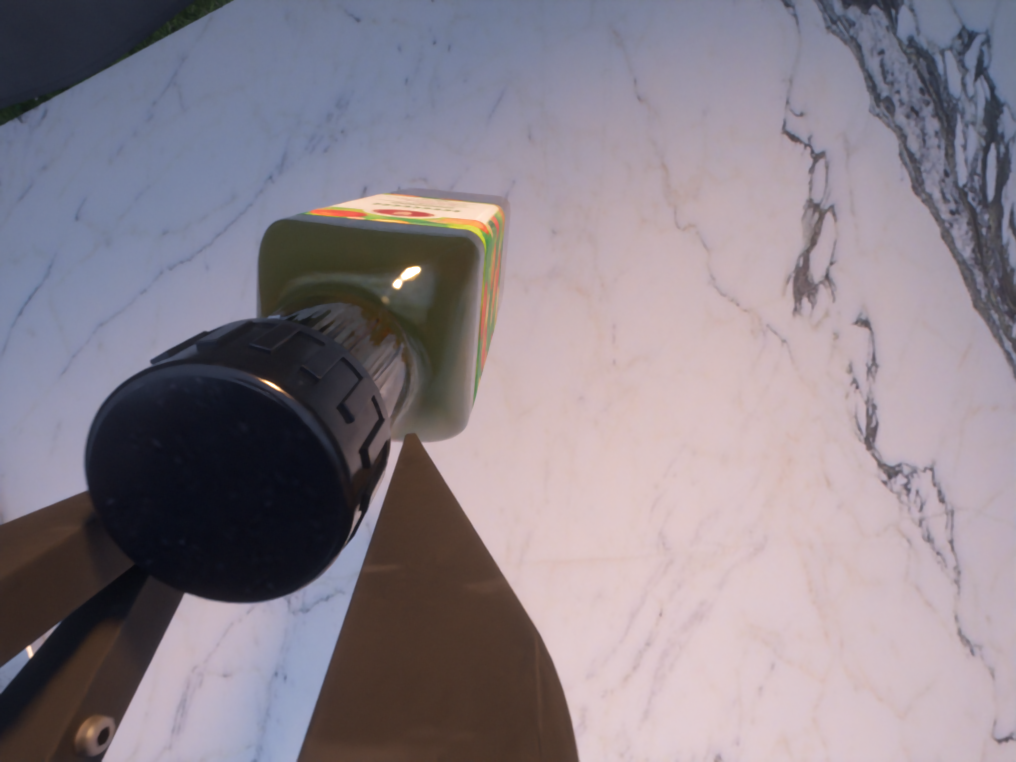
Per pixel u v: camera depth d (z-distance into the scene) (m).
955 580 0.378
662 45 0.437
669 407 0.407
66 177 0.471
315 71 0.461
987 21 0.416
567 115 0.438
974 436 0.387
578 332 0.419
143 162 0.466
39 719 0.078
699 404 0.406
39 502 0.443
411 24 0.458
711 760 0.380
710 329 0.411
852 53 0.423
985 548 0.379
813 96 0.422
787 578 0.388
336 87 0.458
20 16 0.416
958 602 0.377
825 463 0.394
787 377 0.402
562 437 0.412
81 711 0.079
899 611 0.380
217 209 0.456
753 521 0.394
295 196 0.451
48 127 0.478
